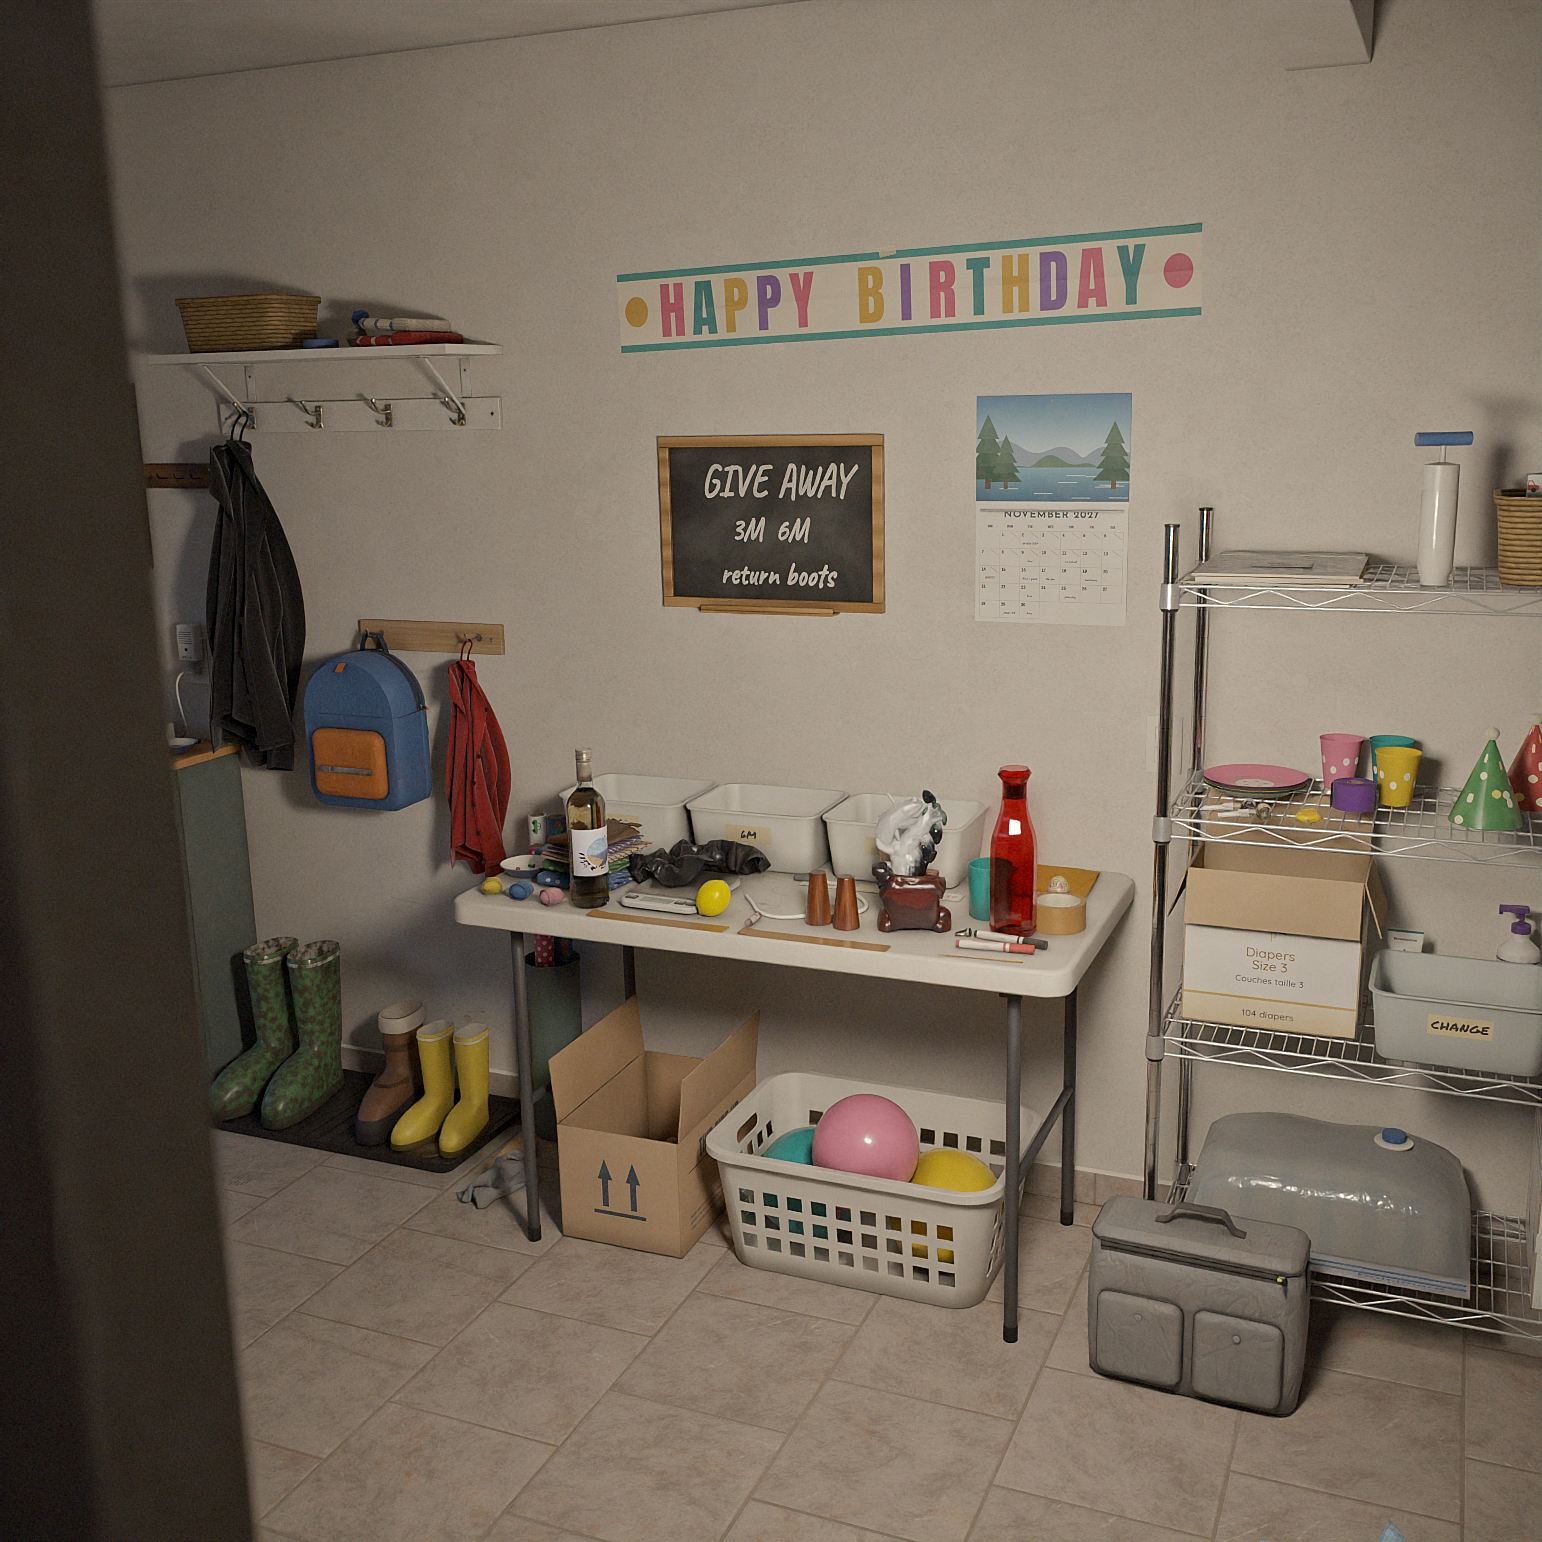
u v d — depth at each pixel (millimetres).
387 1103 3764
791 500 3323
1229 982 2881
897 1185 2962
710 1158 3323
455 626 3710
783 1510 2491
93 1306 280
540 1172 3597
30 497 256
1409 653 2926
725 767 3529
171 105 3732
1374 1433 2640
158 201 3805
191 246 3795
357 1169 3631
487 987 3915
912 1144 3057
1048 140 2983
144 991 286
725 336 3315
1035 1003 3359
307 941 4111
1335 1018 2819
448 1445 2664
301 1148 3740
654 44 3243
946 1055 3466
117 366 271
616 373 3431
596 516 3523
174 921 292
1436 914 3004
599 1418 2726
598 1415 2734
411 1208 3450
